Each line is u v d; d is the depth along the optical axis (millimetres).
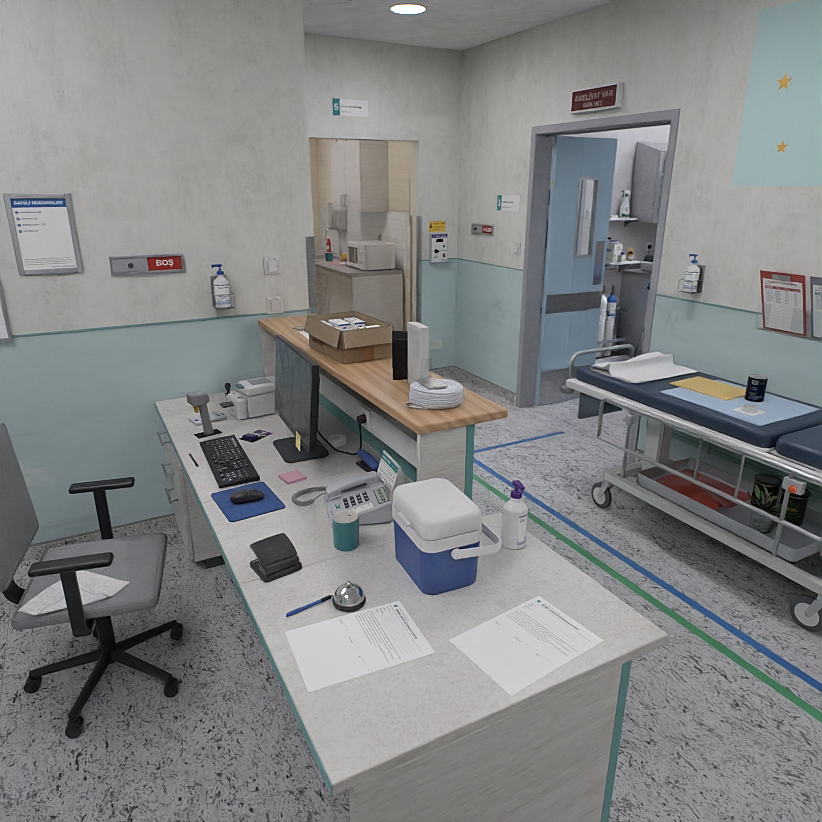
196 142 2878
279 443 2576
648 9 3595
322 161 8255
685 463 3568
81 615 1976
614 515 3551
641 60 3689
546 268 4941
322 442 2624
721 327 3500
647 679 2370
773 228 3158
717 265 3463
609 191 4985
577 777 1501
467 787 1312
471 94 5189
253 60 2889
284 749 2073
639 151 6345
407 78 5068
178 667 2425
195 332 3124
